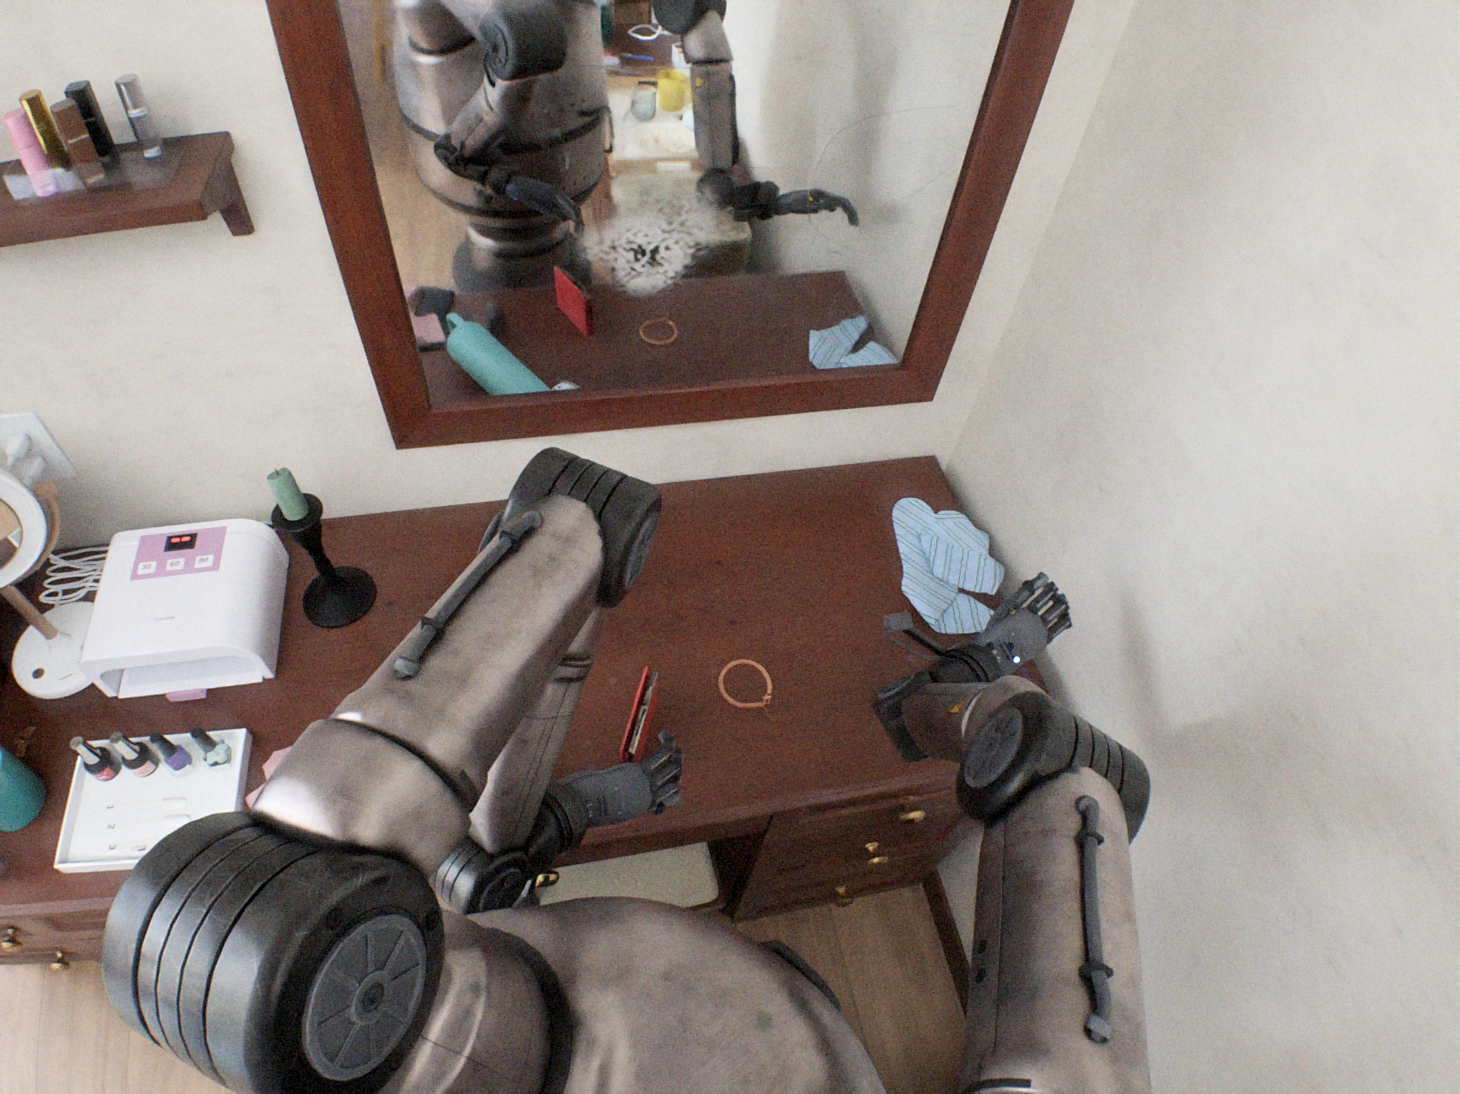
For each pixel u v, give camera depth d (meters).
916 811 1.039
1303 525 0.688
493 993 0.392
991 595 1.151
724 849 1.381
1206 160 0.739
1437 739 0.573
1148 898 0.948
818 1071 0.452
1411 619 0.590
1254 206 0.693
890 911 1.598
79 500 1.022
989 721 0.551
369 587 1.069
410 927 0.341
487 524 1.157
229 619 0.931
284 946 0.287
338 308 0.896
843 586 1.140
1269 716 0.746
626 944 0.489
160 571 0.956
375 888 0.326
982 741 0.543
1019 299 1.091
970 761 0.541
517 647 0.444
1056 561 1.079
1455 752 0.557
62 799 0.864
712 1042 0.456
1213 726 0.822
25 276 0.770
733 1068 0.448
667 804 0.801
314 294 0.875
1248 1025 0.787
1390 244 0.568
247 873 0.316
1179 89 0.755
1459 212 0.508
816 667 1.058
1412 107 0.527
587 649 0.607
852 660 1.069
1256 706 0.761
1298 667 0.707
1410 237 0.551
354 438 1.050
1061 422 1.033
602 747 0.969
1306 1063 0.707
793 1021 0.471
